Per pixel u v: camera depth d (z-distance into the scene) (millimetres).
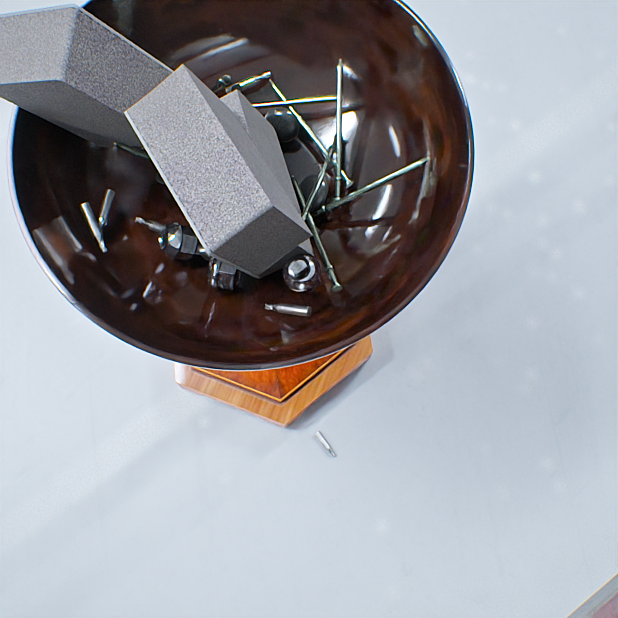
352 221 512
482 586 788
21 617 777
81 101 412
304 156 529
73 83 391
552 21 961
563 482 816
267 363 409
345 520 804
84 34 394
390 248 489
